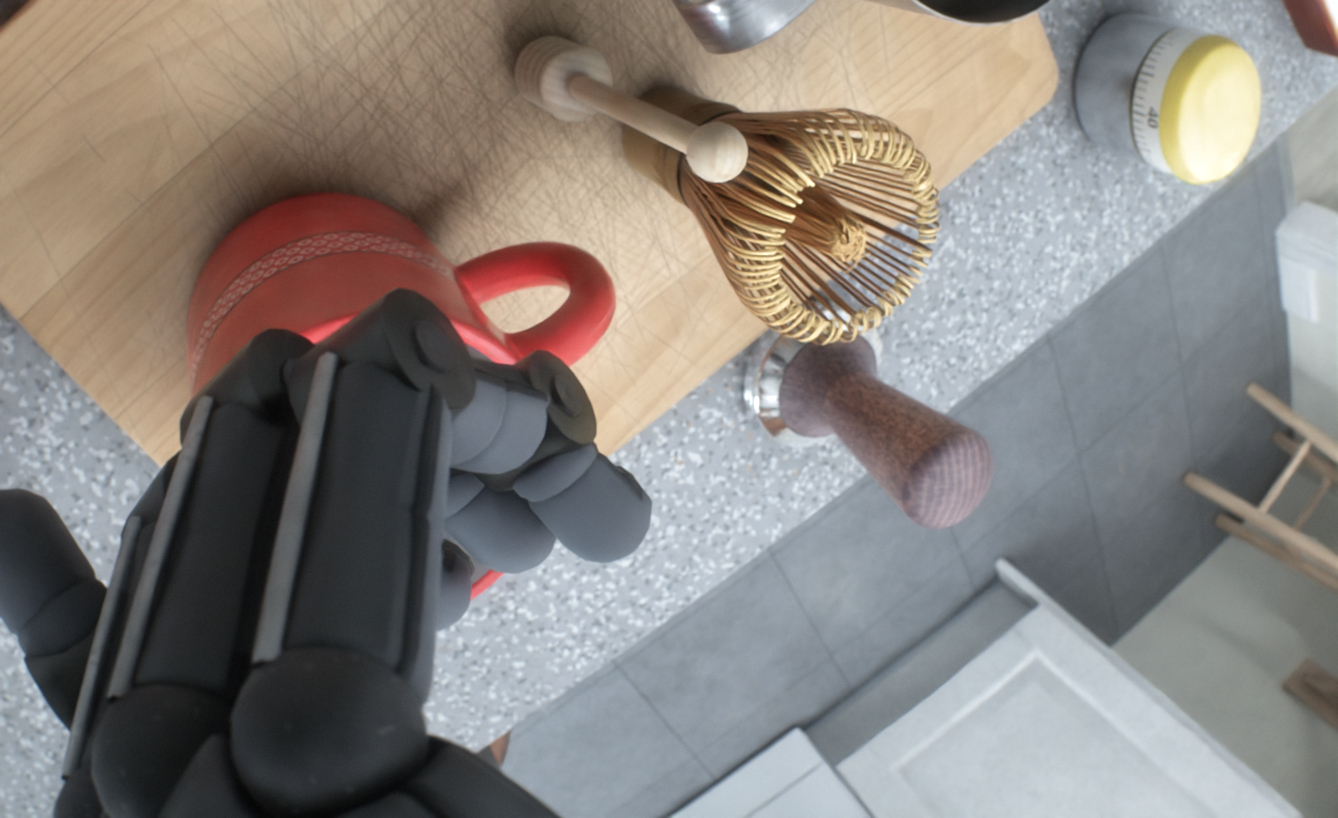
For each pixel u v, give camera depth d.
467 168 0.304
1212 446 2.202
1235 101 0.373
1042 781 1.609
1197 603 2.323
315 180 0.286
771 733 1.930
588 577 0.412
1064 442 1.946
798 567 1.772
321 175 0.286
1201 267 1.931
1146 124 0.382
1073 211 0.443
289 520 0.078
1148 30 0.386
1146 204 0.462
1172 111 0.369
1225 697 2.112
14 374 0.287
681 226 0.341
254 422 0.098
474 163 0.304
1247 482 2.346
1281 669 2.086
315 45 0.270
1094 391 1.926
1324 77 0.490
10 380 0.287
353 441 0.085
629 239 0.335
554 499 0.117
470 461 0.107
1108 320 1.863
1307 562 2.088
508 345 0.238
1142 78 0.379
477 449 0.105
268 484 0.094
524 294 0.328
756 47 0.326
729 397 0.405
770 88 0.334
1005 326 0.452
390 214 0.285
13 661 0.321
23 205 0.251
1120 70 0.389
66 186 0.255
